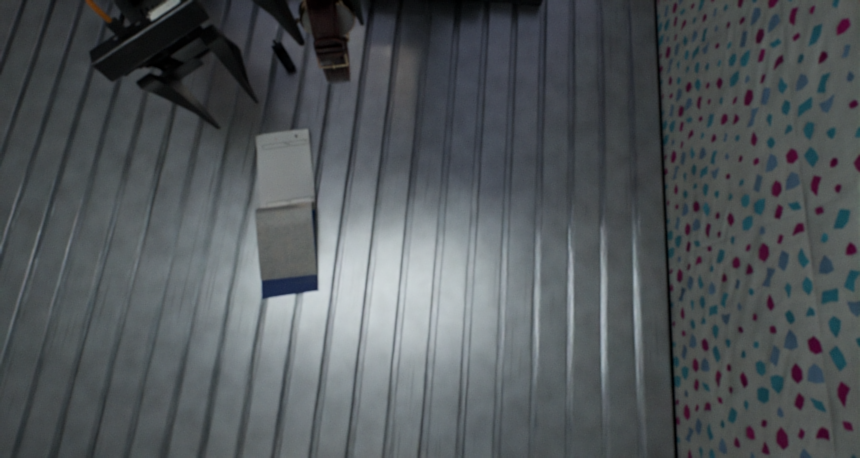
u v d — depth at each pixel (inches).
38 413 23.92
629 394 24.55
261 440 23.75
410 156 27.73
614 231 26.76
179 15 19.59
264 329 25.12
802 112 17.09
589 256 26.37
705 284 22.54
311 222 25.76
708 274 22.35
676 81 27.10
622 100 28.85
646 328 25.42
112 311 25.24
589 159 27.84
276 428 23.97
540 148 28.48
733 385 19.86
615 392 24.57
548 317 25.49
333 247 26.29
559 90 28.96
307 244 25.71
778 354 17.38
